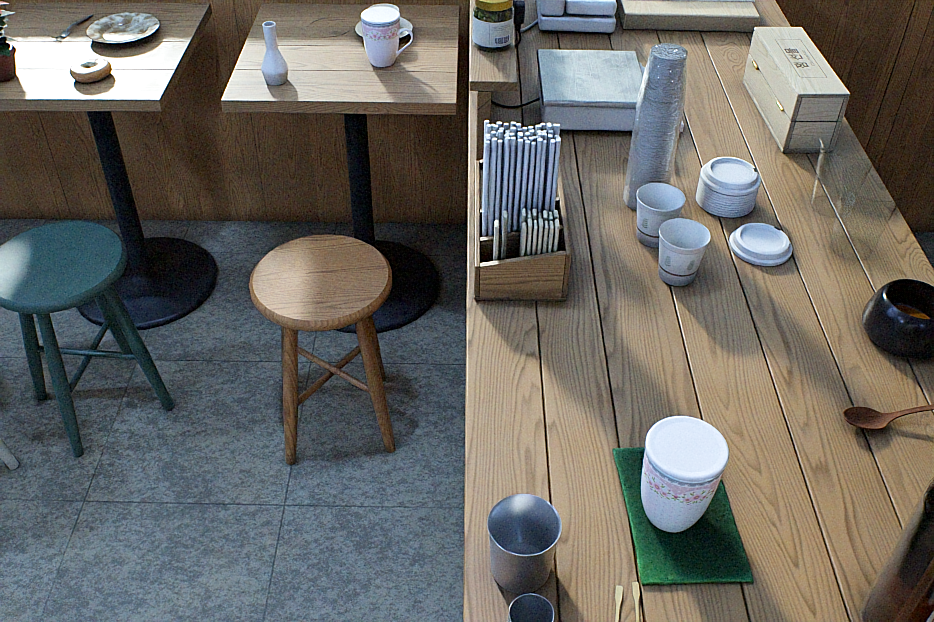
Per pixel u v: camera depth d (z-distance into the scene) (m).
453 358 2.411
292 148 2.672
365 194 2.388
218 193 2.776
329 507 2.054
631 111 1.612
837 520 1.032
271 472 2.124
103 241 2.026
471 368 1.203
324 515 2.038
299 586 1.905
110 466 2.128
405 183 2.751
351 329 2.469
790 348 1.239
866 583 0.971
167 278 2.592
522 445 1.108
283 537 1.993
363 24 2.013
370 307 1.884
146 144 2.663
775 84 1.626
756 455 1.101
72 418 2.084
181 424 2.228
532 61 1.848
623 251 1.391
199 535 1.993
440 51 2.138
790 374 1.203
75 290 1.902
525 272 1.268
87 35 2.139
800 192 1.517
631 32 1.956
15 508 2.034
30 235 2.039
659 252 1.323
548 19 1.919
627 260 1.375
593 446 1.108
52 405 2.265
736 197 1.434
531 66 1.832
